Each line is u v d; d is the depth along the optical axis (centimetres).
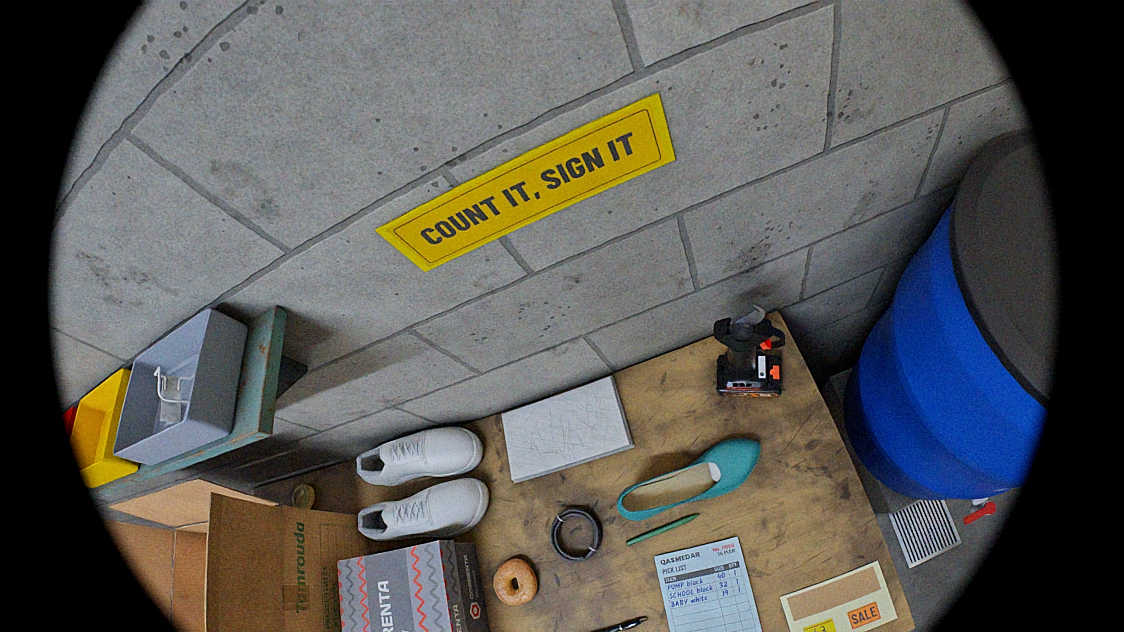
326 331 58.6
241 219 39.8
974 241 42.8
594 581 72.1
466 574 75.9
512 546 80.6
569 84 36.5
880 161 52.7
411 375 74.3
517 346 73.4
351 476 102.6
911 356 58.8
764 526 66.3
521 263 55.6
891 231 68.9
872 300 93.2
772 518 66.4
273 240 43.1
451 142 38.9
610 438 82.1
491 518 84.9
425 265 51.5
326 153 36.6
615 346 81.3
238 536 62.2
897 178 56.5
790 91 41.0
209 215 38.3
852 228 65.3
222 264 43.9
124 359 52.9
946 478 63.5
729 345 62.1
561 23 31.9
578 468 83.4
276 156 35.4
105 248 37.0
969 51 38.5
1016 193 42.7
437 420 94.0
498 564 79.7
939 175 57.9
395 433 96.0
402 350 66.9
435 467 87.3
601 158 43.8
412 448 88.0
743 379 73.1
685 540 70.1
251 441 43.9
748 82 39.4
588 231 53.2
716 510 70.5
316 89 31.6
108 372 54.5
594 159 43.7
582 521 78.2
